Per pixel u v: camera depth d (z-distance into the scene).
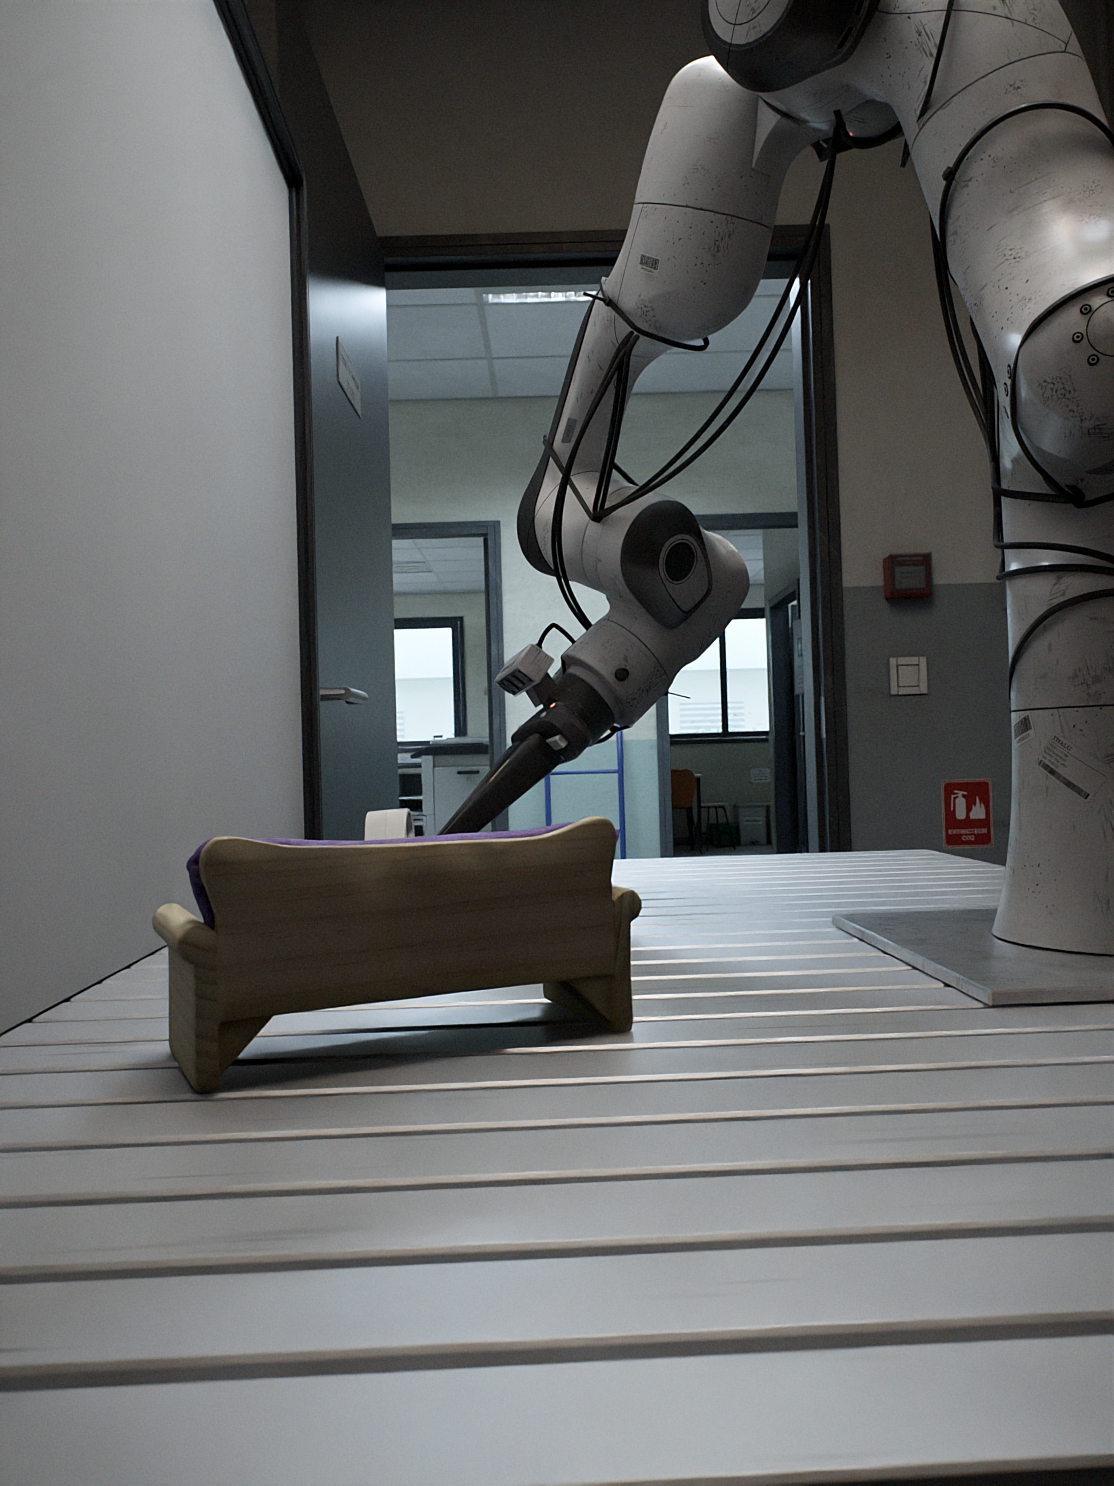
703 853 10.824
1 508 0.581
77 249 0.696
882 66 0.737
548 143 2.531
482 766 7.609
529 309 4.474
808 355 2.548
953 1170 0.346
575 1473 0.205
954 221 0.710
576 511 0.964
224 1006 0.453
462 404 5.557
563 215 2.527
